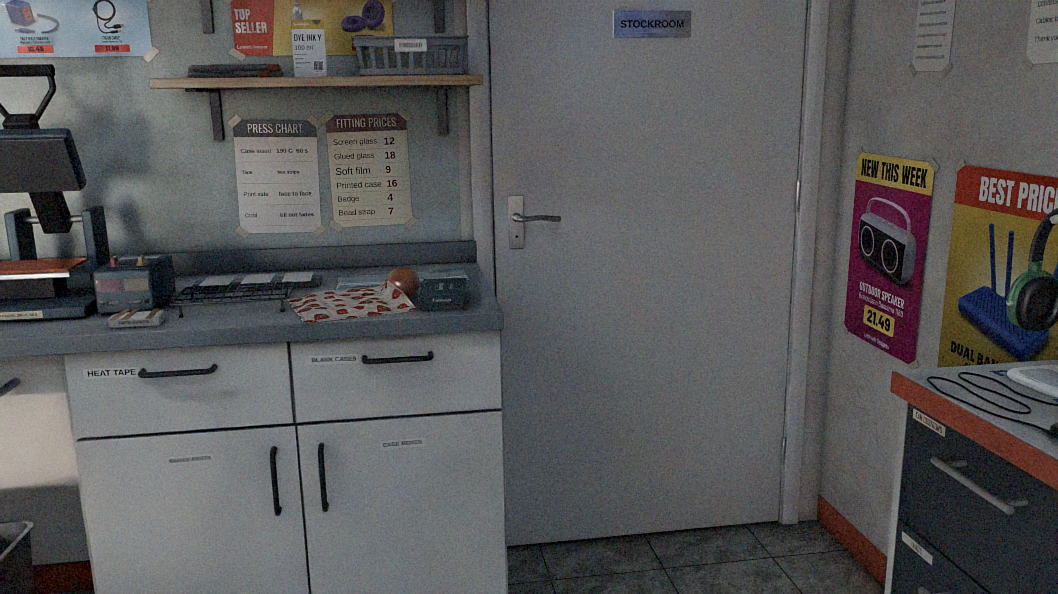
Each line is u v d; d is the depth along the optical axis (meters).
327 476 1.902
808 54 2.452
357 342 1.845
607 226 2.479
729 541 2.682
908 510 1.452
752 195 2.528
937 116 2.088
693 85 2.427
